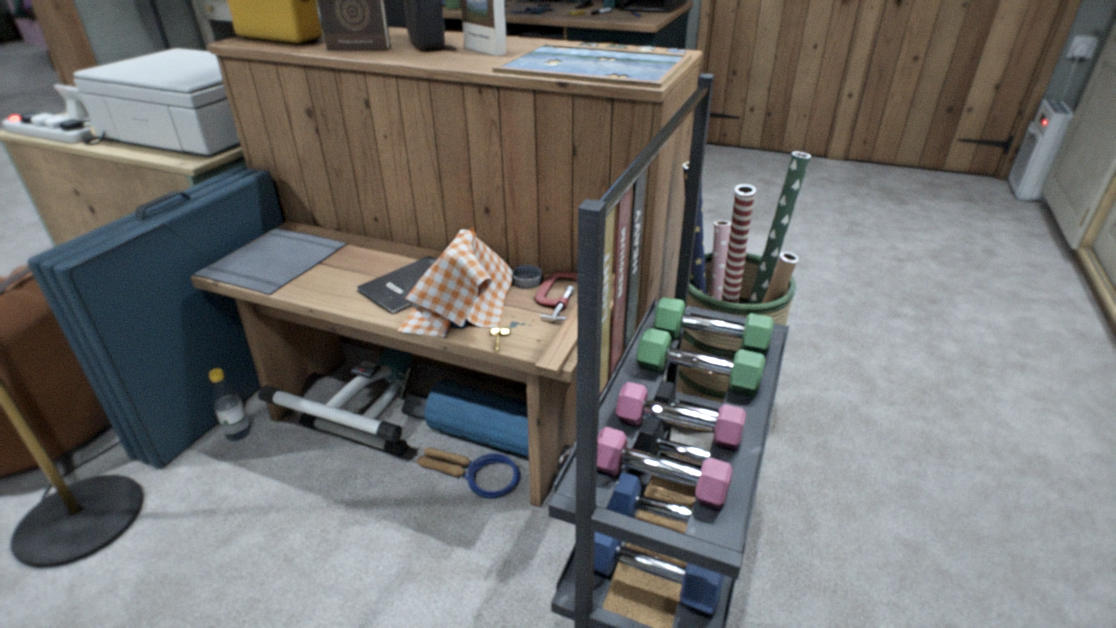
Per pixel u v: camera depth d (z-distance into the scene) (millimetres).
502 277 1507
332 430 1766
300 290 1540
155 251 1541
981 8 2946
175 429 1696
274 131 1769
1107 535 1503
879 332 2172
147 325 1561
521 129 1481
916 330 2180
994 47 3000
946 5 2987
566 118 1425
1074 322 2213
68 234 2152
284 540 1502
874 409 1857
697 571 1081
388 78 1546
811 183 3240
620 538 963
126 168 1865
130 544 1499
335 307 1477
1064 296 2349
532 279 1530
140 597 1388
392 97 1569
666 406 1101
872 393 1915
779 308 1581
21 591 1405
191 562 1457
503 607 1359
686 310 1431
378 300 1479
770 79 3422
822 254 2626
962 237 2739
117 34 3603
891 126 3321
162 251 1558
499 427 1651
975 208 2976
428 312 1370
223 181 1750
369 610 1356
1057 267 2523
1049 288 2395
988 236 2744
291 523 1542
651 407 1105
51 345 1586
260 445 1756
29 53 5775
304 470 1680
